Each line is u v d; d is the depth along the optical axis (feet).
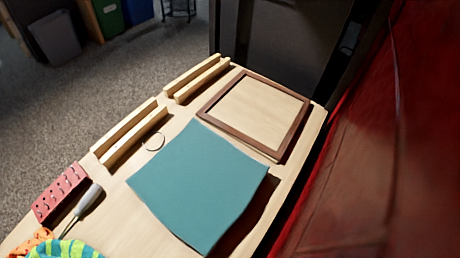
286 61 2.592
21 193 1.898
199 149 1.670
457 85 0.309
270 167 1.772
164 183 1.452
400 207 0.354
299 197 1.727
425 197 0.289
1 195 1.783
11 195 1.834
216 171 1.561
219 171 1.564
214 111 2.072
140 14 4.933
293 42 2.336
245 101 2.202
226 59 2.532
